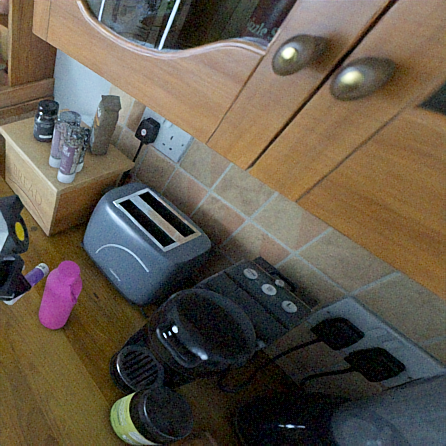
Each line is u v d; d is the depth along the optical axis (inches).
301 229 20.05
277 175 11.84
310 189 11.14
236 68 11.74
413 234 9.21
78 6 17.72
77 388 24.02
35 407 23.19
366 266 17.79
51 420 22.66
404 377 17.85
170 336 16.61
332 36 9.17
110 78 17.58
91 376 24.57
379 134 9.07
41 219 33.28
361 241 10.35
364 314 18.44
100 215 27.02
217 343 15.52
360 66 8.19
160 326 16.55
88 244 30.45
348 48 9.01
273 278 19.30
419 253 9.25
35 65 37.97
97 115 27.41
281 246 21.55
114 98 26.66
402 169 8.92
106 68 17.57
